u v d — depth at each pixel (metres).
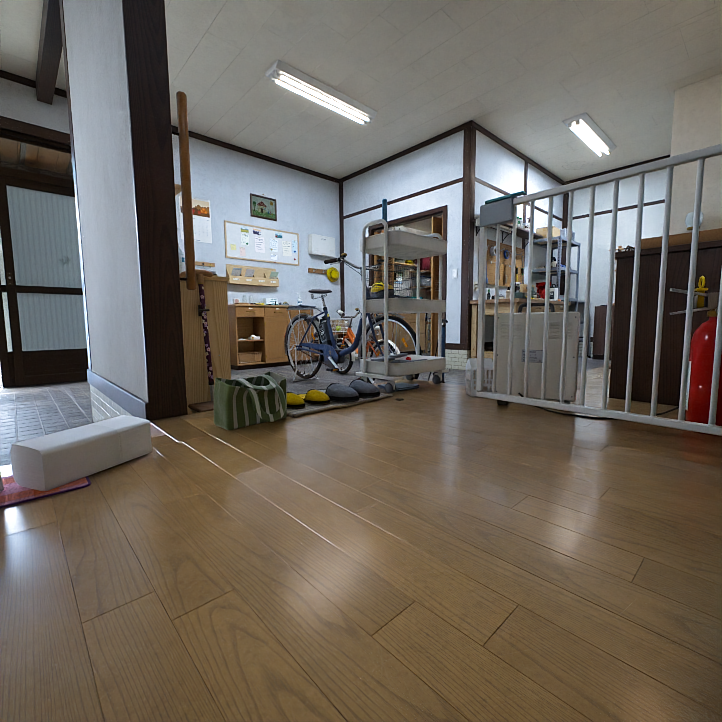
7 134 3.524
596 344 5.808
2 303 3.614
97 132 1.636
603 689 0.346
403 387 1.871
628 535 0.592
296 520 0.646
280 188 5.448
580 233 6.231
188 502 0.714
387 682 0.354
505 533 0.601
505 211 1.320
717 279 1.364
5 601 0.462
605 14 2.875
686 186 3.817
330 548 0.565
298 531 0.612
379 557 0.543
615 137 4.813
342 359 3.502
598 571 0.508
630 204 5.709
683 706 0.330
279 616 0.435
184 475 0.842
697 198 0.950
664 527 0.614
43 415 2.540
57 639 0.406
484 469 0.861
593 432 1.138
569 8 2.817
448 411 1.419
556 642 0.397
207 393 1.718
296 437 1.114
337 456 0.953
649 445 1.016
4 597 0.469
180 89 3.750
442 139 4.686
